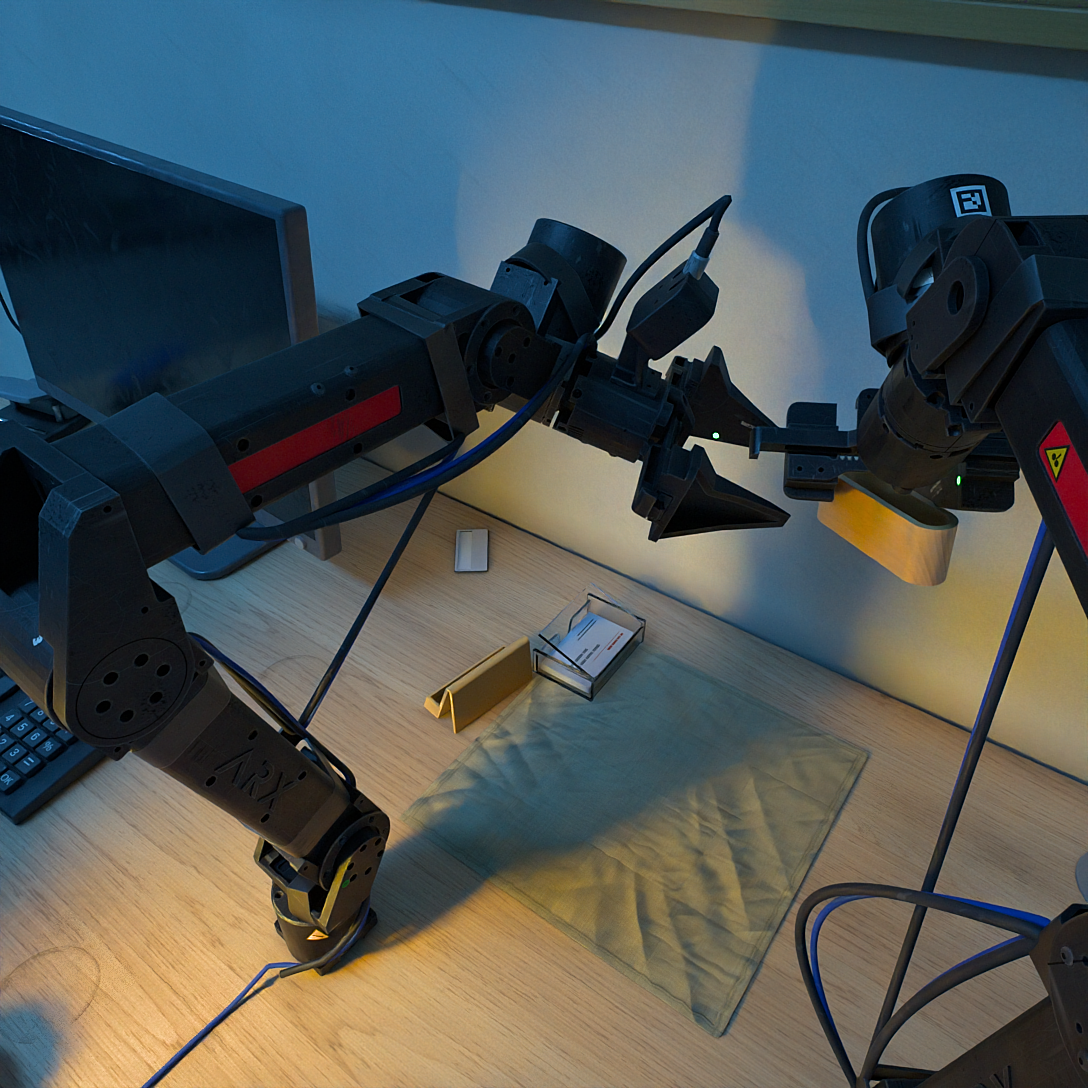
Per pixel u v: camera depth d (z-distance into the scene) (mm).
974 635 759
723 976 631
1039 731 771
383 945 648
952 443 426
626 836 718
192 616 918
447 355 458
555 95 731
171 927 658
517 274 528
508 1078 580
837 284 673
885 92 589
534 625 911
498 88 759
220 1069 583
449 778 761
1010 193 576
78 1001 617
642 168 718
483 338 472
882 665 834
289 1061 587
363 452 445
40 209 893
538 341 498
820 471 523
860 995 623
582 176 754
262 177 995
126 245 818
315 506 813
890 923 665
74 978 629
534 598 943
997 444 498
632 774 765
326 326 1065
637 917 665
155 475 358
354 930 617
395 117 840
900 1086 443
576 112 727
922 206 412
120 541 339
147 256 803
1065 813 741
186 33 949
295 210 668
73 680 349
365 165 894
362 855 580
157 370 887
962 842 719
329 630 903
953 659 784
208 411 388
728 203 470
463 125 799
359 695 835
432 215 876
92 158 789
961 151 580
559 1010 613
